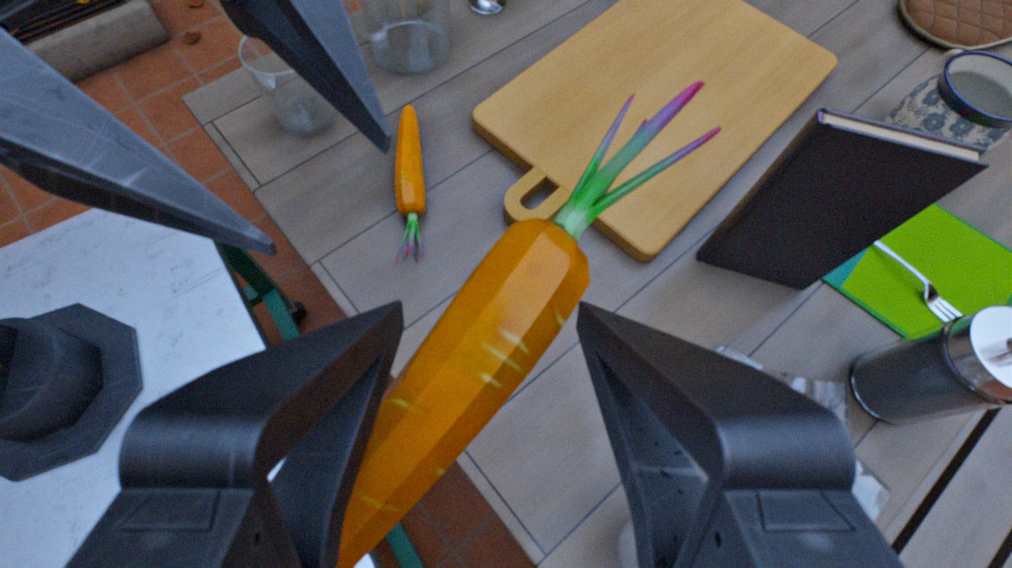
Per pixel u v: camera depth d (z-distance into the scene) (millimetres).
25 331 555
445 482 1112
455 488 1107
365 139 558
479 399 126
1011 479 725
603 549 398
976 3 660
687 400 80
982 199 557
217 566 61
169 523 66
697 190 521
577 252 132
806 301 496
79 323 636
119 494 69
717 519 73
